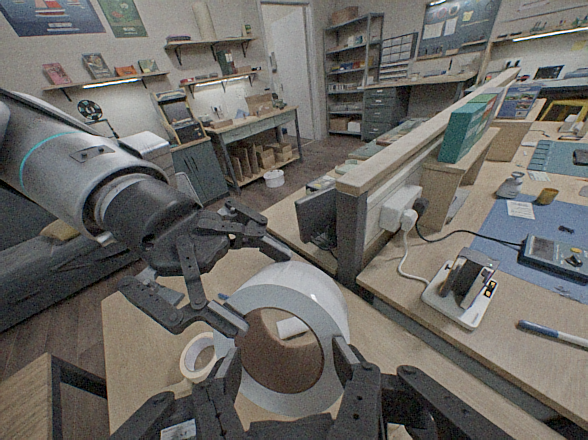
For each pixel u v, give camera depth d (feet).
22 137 0.605
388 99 9.814
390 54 10.361
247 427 1.228
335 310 0.540
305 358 0.665
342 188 1.393
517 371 1.147
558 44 6.860
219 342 0.603
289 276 0.581
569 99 6.165
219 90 8.745
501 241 1.850
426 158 2.001
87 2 5.697
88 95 6.323
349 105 12.741
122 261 6.033
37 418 1.506
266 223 0.770
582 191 2.372
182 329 0.518
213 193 8.493
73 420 3.367
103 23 6.020
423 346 1.421
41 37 5.413
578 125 3.638
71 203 0.563
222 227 0.679
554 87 6.028
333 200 2.101
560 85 6.016
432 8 8.512
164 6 6.739
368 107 10.695
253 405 1.306
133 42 6.560
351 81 12.481
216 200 8.904
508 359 1.195
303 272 0.624
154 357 1.643
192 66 7.817
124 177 0.636
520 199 2.290
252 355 0.639
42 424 1.472
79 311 5.192
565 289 1.455
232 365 0.381
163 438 0.271
